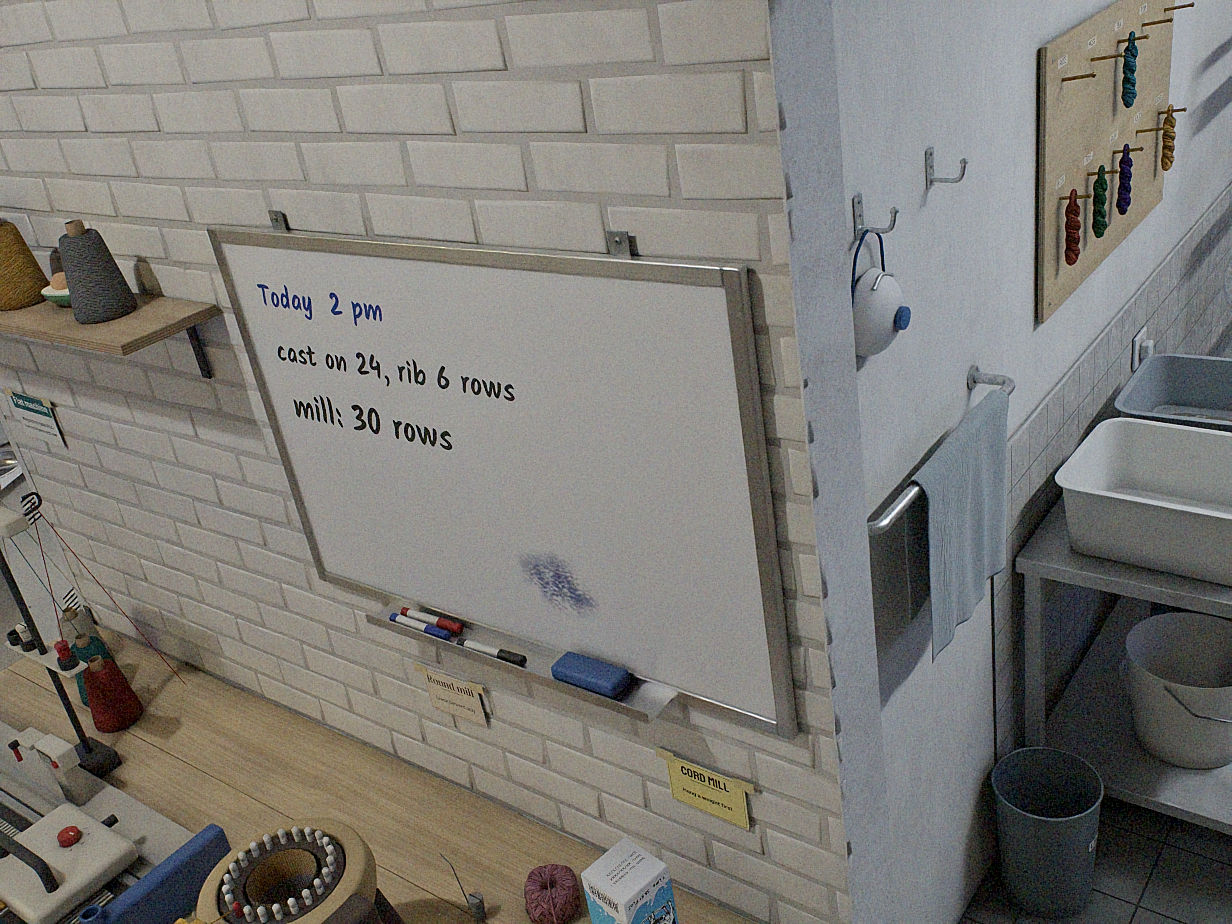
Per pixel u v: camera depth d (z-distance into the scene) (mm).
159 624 2580
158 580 2475
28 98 1914
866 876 1612
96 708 2378
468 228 1442
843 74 1572
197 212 1775
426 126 1406
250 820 2098
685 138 1197
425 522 1761
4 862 1917
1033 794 2619
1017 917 2553
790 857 1619
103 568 2626
